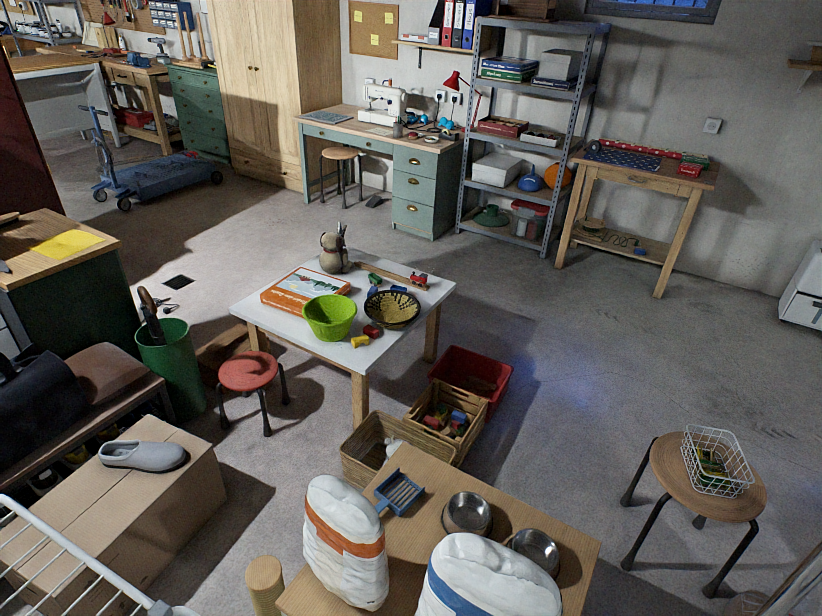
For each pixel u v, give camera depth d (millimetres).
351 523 928
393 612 1092
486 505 1275
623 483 2145
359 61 4362
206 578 1734
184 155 4900
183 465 1724
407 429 2123
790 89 2963
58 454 1670
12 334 1894
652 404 2558
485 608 787
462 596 804
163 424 1872
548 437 2341
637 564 1848
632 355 2888
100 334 2047
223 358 2473
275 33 3986
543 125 3803
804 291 3069
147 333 2196
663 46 3186
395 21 4016
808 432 2446
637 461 2248
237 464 2133
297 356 2741
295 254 3708
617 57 3345
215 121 4983
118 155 5361
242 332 2587
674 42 3147
